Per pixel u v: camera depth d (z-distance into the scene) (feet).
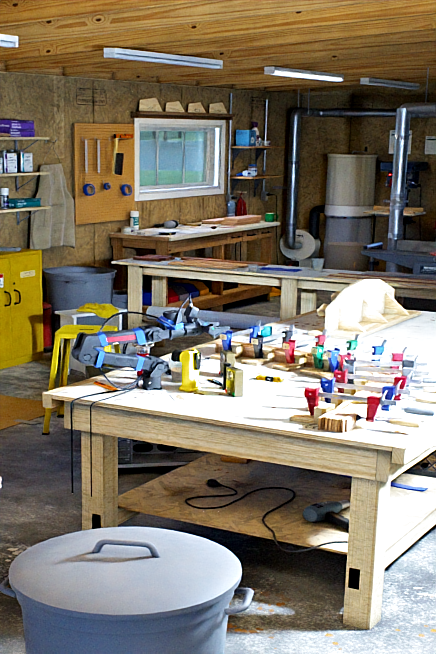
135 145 28.600
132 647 7.674
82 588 7.759
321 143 36.454
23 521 14.297
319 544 11.759
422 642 11.054
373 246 29.429
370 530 11.025
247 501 13.087
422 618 11.599
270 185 35.480
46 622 7.771
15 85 24.360
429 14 17.542
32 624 7.975
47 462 16.824
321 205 35.729
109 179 27.794
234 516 12.574
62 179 25.942
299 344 13.802
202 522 12.371
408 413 11.327
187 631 7.802
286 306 22.901
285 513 12.694
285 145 35.923
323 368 13.480
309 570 12.826
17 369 23.240
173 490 13.451
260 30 18.895
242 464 14.531
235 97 32.668
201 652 7.975
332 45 22.504
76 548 8.404
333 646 10.943
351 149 36.004
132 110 28.302
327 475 14.113
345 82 32.974
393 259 27.045
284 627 11.346
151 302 28.462
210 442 11.548
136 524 14.241
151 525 14.213
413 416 11.492
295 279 22.683
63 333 18.023
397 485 13.712
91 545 8.462
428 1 17.425
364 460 10.732
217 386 12.716
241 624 11.402
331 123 36.123
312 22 18.418
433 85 34.232
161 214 30.260
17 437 18.156
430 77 31.724
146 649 7.700
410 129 34.908
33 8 16.239
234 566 8.293
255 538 13.808
